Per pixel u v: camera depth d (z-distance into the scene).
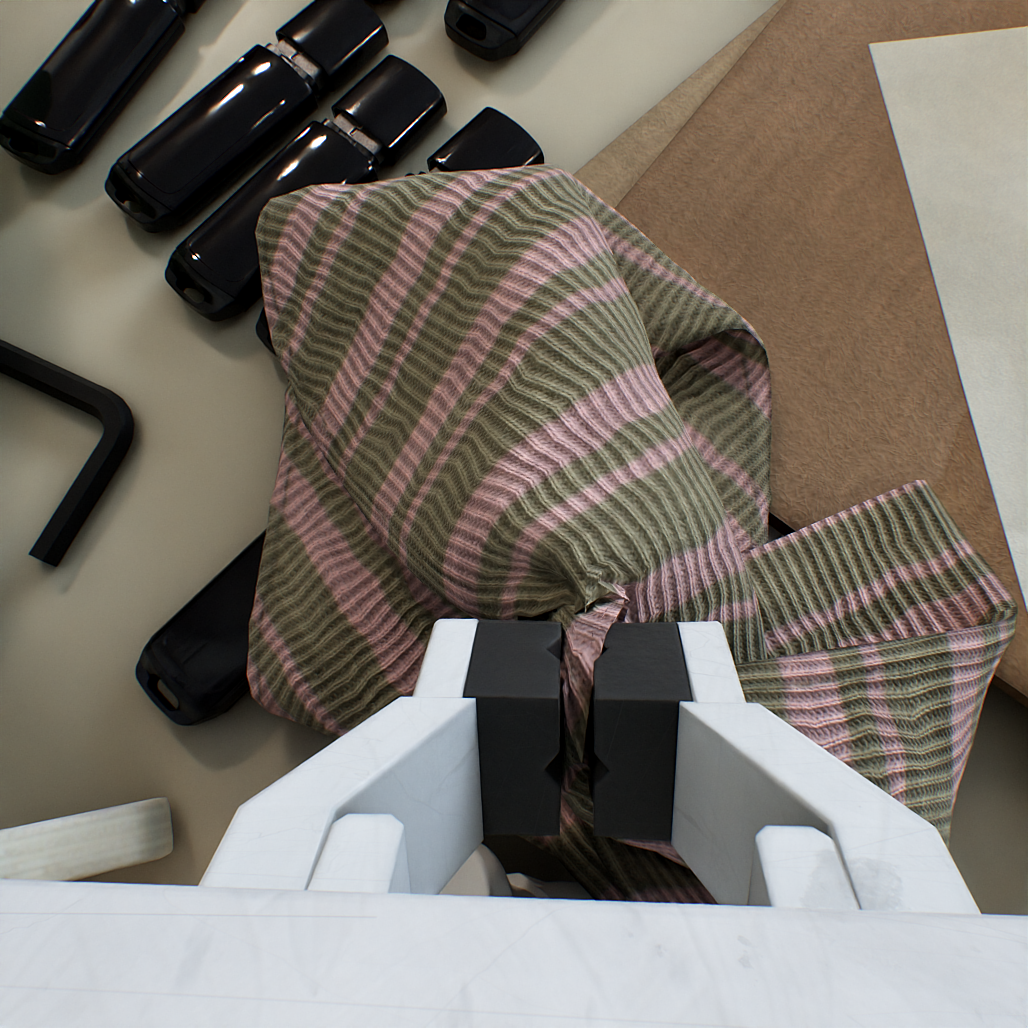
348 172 0.163
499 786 0.086
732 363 0.140
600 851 0.107
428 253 0.132
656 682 0.083
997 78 0.164
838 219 0.156
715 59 0.172
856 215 0.156
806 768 0.070
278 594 0.136
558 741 0.084
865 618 0.132
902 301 0.151
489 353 0.119
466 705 0.080
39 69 0.171
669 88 0.176
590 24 0.181
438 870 0.082
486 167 0.162
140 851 0.128
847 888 0.058
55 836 0.121
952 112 0.162
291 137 0.175
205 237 0.160
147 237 0.169
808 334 0.148
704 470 0.114
